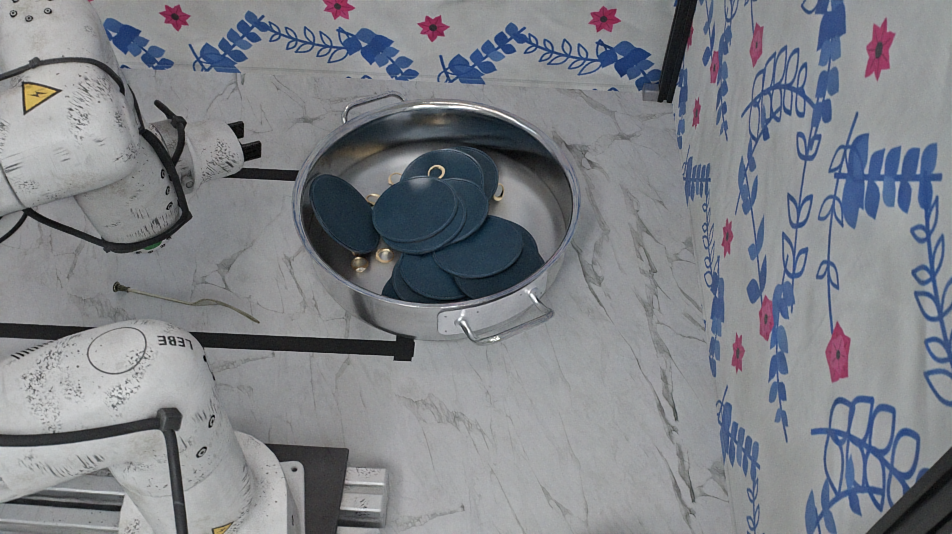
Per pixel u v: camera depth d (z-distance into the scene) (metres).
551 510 0.755
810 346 0.591
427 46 1.089
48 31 0.561
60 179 0.554
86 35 0.575
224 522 0.583
